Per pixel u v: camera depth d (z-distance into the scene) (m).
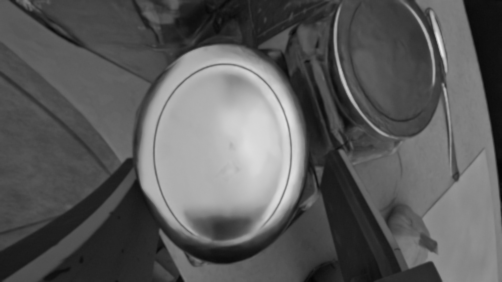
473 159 0.308
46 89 0.677
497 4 0.487
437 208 0.276
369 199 0.081
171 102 0.058
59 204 0.706
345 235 0.084
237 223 0.072
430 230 0.274
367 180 0.231
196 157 0.064
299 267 0.210
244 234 0.073
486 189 0.327
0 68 0.657
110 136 0.133
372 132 0.093
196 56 0.059
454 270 0.308
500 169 0.683
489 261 0.359
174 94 0.058
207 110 0.064
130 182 0.055
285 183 0.078
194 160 0.064
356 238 0.076
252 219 0.074
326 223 0.217
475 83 0.299
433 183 0.273
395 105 0.093
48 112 0.682
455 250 0.303
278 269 0.201
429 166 0.267
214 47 0.061
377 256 0.065
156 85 0.055
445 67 0.259
